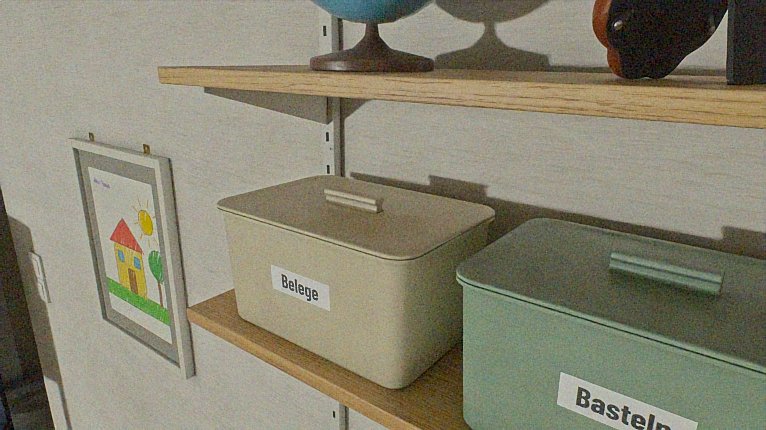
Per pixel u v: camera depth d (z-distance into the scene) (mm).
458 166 654
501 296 390
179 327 1178
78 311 1626
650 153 515
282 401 1031
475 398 442
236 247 606
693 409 331
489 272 421
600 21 330
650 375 342
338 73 432
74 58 1233
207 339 1159
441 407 489
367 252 466
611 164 540
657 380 340
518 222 621
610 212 552
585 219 570
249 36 836
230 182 964
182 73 554
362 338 512
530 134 586
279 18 785
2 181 1782
